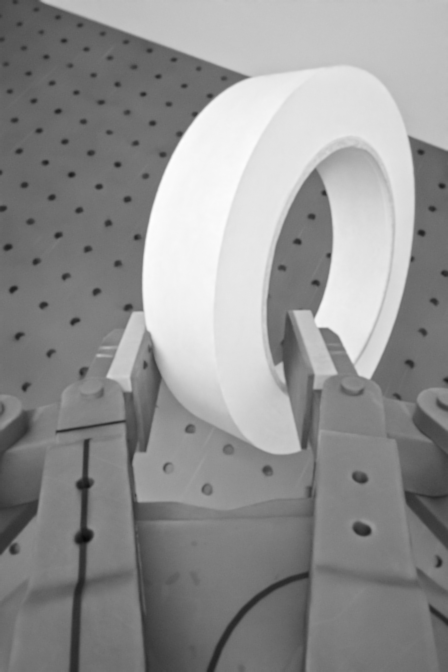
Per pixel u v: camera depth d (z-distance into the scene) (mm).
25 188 669
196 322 102
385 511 58
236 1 672
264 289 110
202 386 113
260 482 505
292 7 640
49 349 567
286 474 509
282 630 51
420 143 713
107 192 667
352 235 173
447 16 557
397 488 62
